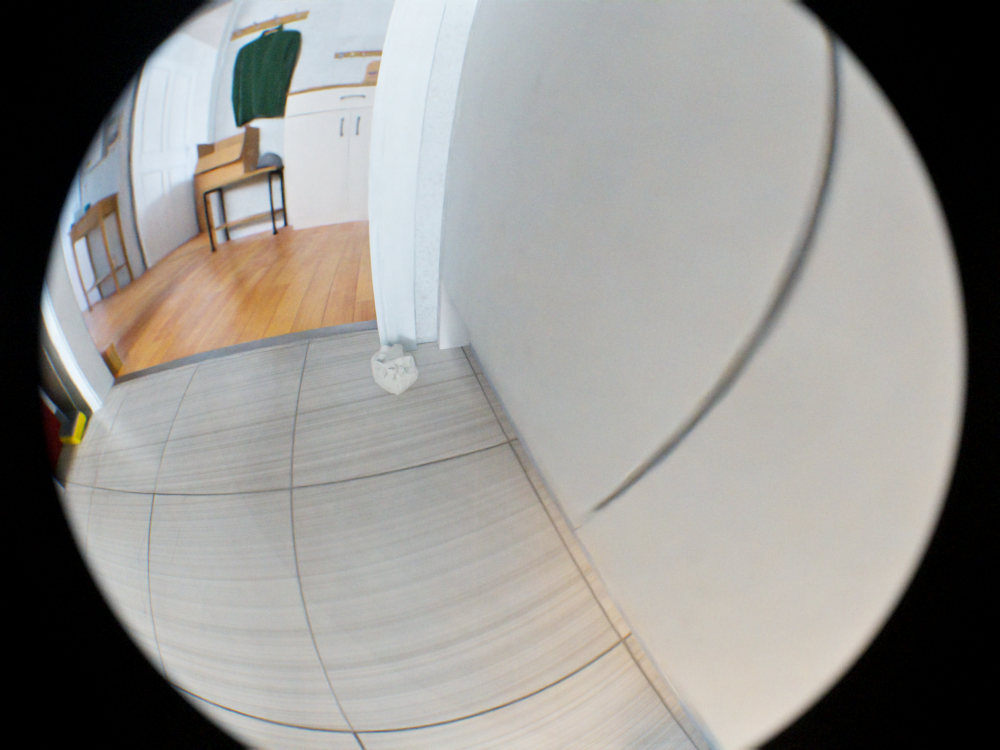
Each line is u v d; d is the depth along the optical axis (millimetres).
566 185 128
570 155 118
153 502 112
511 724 86
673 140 65
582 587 232
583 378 148
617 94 76
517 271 197
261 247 924
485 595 218
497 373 265
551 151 131
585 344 142
